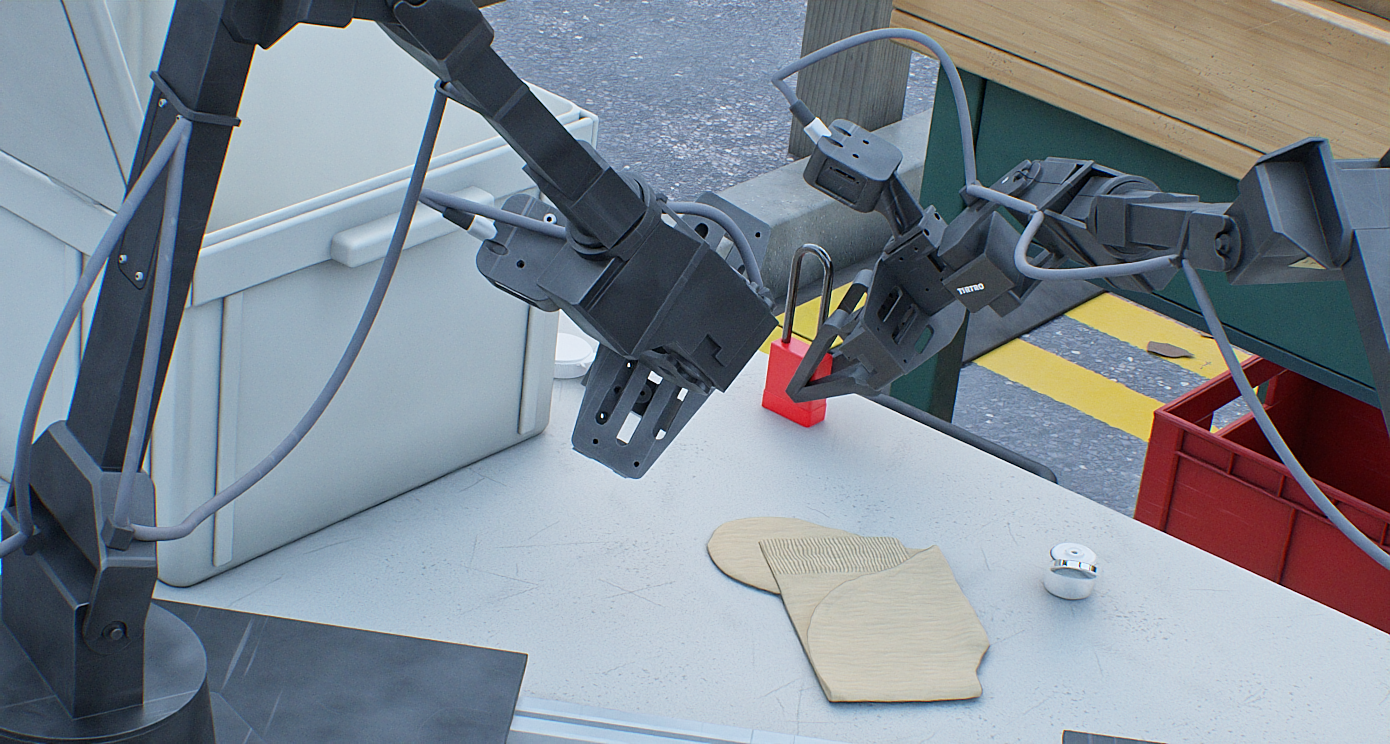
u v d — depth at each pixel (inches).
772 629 66.64
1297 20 81.42
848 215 150.99
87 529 51.61
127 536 50.89
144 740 52.82
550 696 63.39
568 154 54.20
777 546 69.36
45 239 64.57
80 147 60.74
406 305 67.33
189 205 50.41
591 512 70.21
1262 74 82.62
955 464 74.15
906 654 65.95
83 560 52.86
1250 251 58.07
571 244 56.32
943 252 70.34
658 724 60.76
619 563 68.37
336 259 64.34
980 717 64.46
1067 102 87.04
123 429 51.67
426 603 66.01
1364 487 109.70
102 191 61.33
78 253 63.70
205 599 65.14
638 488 71.43
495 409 71.25
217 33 49.24
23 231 65.02
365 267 65.78
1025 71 87.67
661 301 56.83
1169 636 68.17
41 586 52.85
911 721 64.04
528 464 71.85
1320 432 110.23
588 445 62.62
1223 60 83.29
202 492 64.46
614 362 62.75
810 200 149.37
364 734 58.90
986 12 87.93
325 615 65.13
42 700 53.01
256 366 64.28
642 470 62.85
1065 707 65.15
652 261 56.34
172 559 64.92
